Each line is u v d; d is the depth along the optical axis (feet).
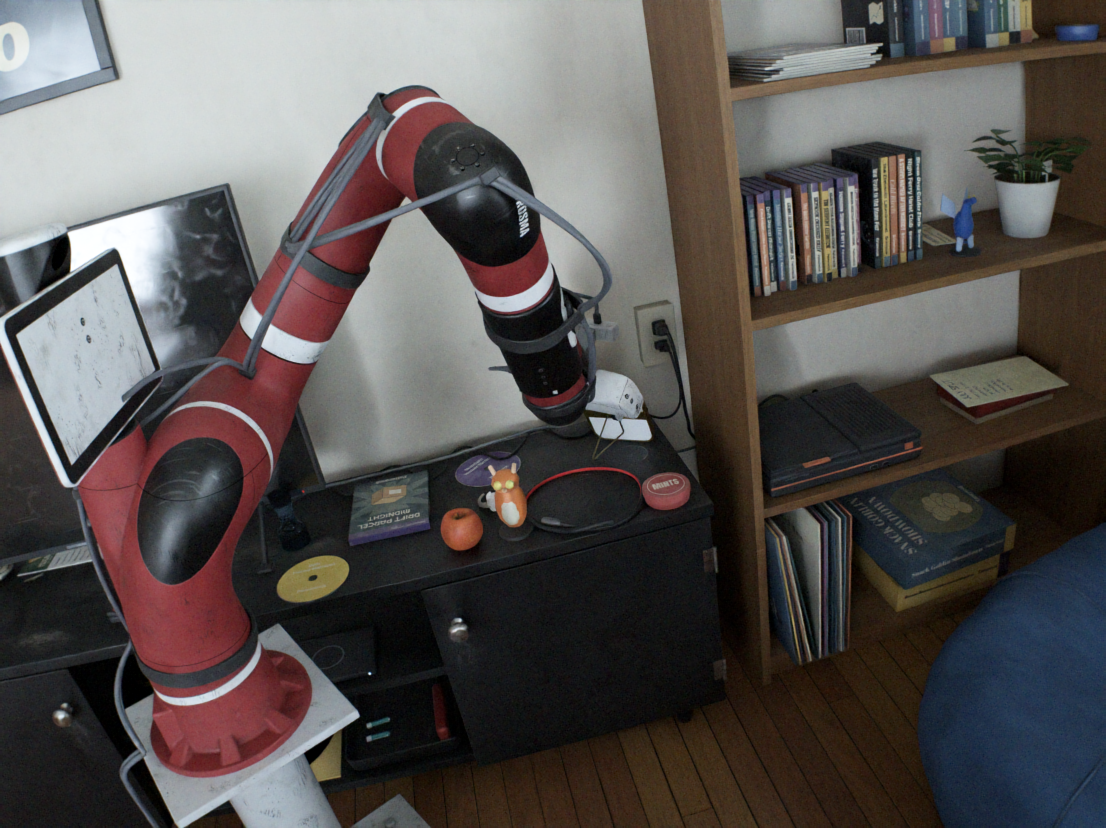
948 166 5.070
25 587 4.361
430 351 4.916
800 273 4.412
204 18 3.949
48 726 3.864
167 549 2.486
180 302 3.859
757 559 4.637
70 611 4.073
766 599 4.775
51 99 3.935
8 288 2.216
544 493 4.415
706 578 4.242
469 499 4.489
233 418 2.741
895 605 5.111
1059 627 3.441
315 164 4.363
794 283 4.318
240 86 4.123
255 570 4.182
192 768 2.811
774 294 4.321
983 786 3.138
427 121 2.580
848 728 4.624
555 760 4.821
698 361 4.900
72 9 3.741
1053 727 3.054
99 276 2.567
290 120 4.245
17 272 2.197
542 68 4.390
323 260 2.887
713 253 4.171
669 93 4.211
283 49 4.094
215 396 2.821
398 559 4.072
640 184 4.753
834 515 4.525
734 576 5.189
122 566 2.594
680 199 4.487
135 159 4.155
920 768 4.252
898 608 5.105
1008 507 5.847
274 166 4.324
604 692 4.430
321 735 2.949
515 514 4.006
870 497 5.610
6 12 3.665
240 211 4.381
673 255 4.966
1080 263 4.776
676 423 5.434
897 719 4.601
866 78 3.650
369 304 4.731
